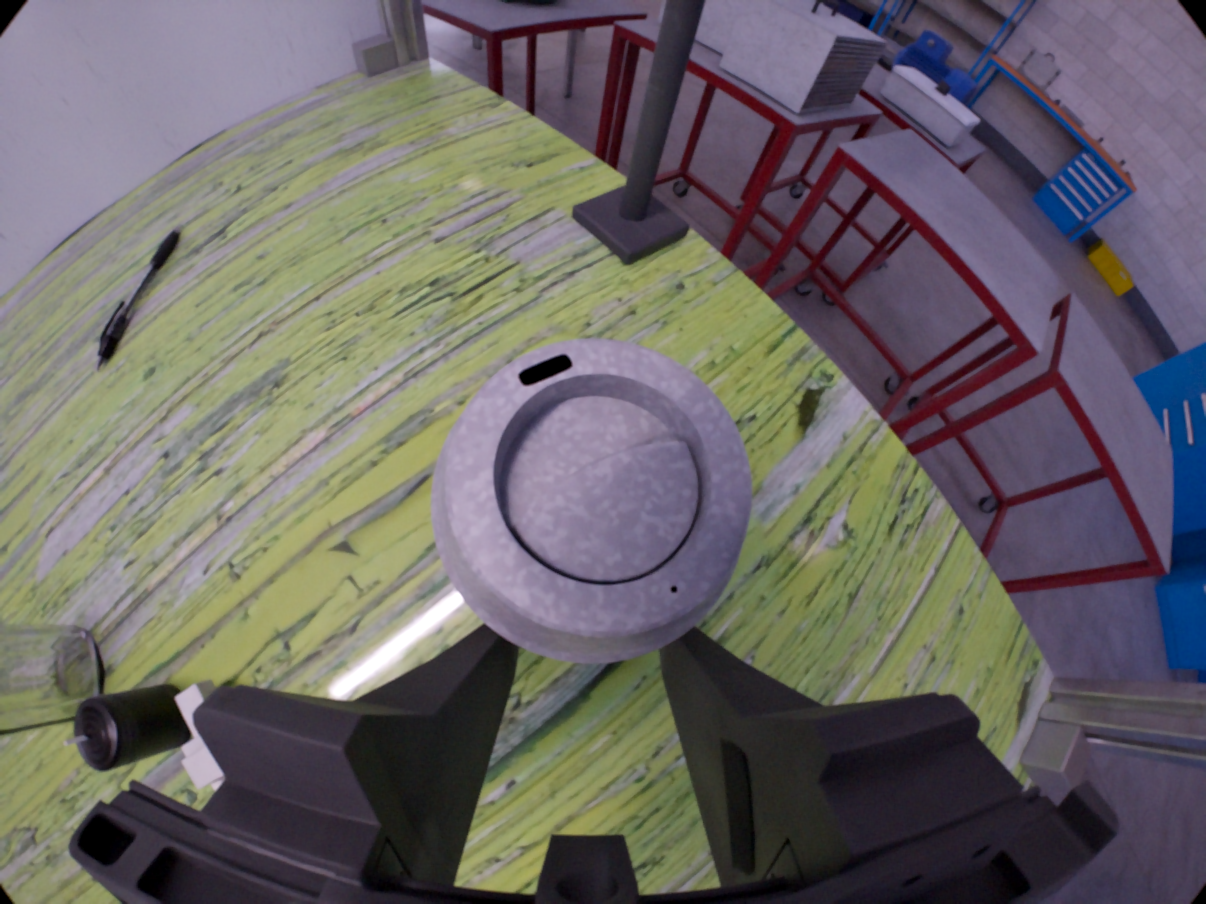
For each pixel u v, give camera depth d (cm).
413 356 21.7
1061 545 132.2
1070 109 215.6
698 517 8.5
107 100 16.6
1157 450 56.7
